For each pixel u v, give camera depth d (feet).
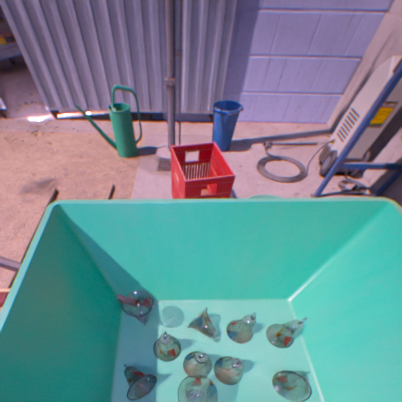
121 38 4.983
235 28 4.896
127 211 1.197
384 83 3.596
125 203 1.161
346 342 1.342
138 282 1.665
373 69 4.910
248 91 5.873
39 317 0.960
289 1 4.547
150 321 1.767
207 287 1.729
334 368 1.405
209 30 4.836
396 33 4.395
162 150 5.511
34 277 0.960
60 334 1.074
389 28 4.553
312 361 1.578
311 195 4.653
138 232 1.307
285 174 5.086
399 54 4.319
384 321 1.150
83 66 5.421
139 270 1.562
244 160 5.390
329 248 1.435
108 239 1.343
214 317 1.788
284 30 4.900
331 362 1.430
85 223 1.251
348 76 5.545
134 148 5.289
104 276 1.582
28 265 0.938
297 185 4.864
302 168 5.144
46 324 0.994
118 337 1.682
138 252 1.430
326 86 5.730
